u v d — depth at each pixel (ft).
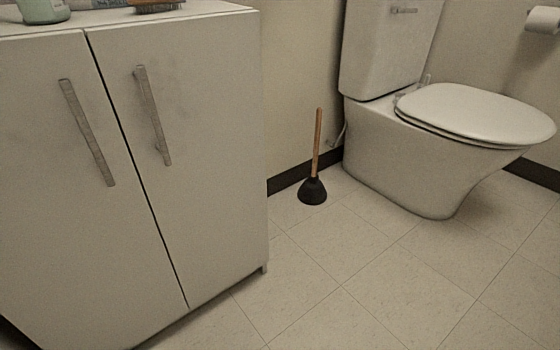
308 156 4.538
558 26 3.662
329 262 3.471
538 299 3.105
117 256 1.931
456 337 2.798
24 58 1.187
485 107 3.304
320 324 2.894
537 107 4.278
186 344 2.744
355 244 3.686
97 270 1.889
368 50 3.382
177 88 1.629
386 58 3.546
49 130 1.359
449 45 4.867
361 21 3.303
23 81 1.219
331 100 4.221
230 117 1.941
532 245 3.677
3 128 1.254
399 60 3.736
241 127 2.038
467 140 2.939
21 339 1.983
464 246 3.663
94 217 1.701
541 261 3.487
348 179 4.738
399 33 3.458
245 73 1.848
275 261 3.482
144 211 1.889
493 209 4.190
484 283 3.254
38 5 1.270
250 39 1.755
